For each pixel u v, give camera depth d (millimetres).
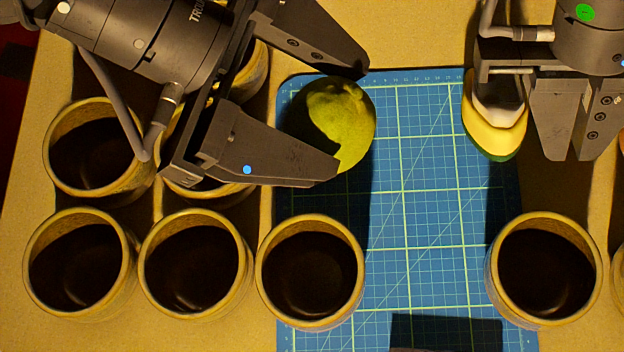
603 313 743
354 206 787
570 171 794
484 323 741
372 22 865
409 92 830
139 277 693
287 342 742
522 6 865
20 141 830
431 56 847
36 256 718
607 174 792
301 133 533
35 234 710
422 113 821
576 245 716
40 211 802
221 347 746
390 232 776
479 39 580
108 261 768
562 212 780
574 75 569
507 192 786
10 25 1215
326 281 749
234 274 758
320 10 553
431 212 782
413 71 838
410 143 809
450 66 842
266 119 828
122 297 708
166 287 749
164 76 495
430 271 761
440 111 821
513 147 738
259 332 749
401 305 750
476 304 748
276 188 797
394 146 809
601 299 748
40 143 829
